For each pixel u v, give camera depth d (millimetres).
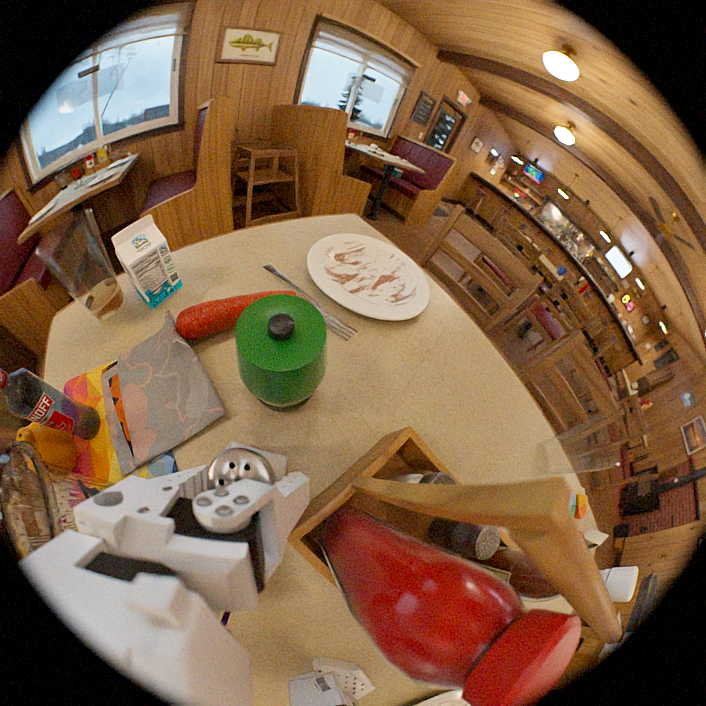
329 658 62
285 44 563
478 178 3705
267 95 1005
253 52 526
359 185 1521
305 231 388
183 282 247
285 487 94
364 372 256
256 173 1183
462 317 379
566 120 809
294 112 1029
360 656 67
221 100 460
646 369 2149
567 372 1971
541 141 1931
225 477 87
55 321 127
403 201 2261
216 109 488
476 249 2894
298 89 1074
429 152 1980
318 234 393
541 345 2005
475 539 107
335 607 106
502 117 2090
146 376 164
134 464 114
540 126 1394
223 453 94
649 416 1508
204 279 261
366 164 2389
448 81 1388
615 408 347
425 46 813
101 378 139
